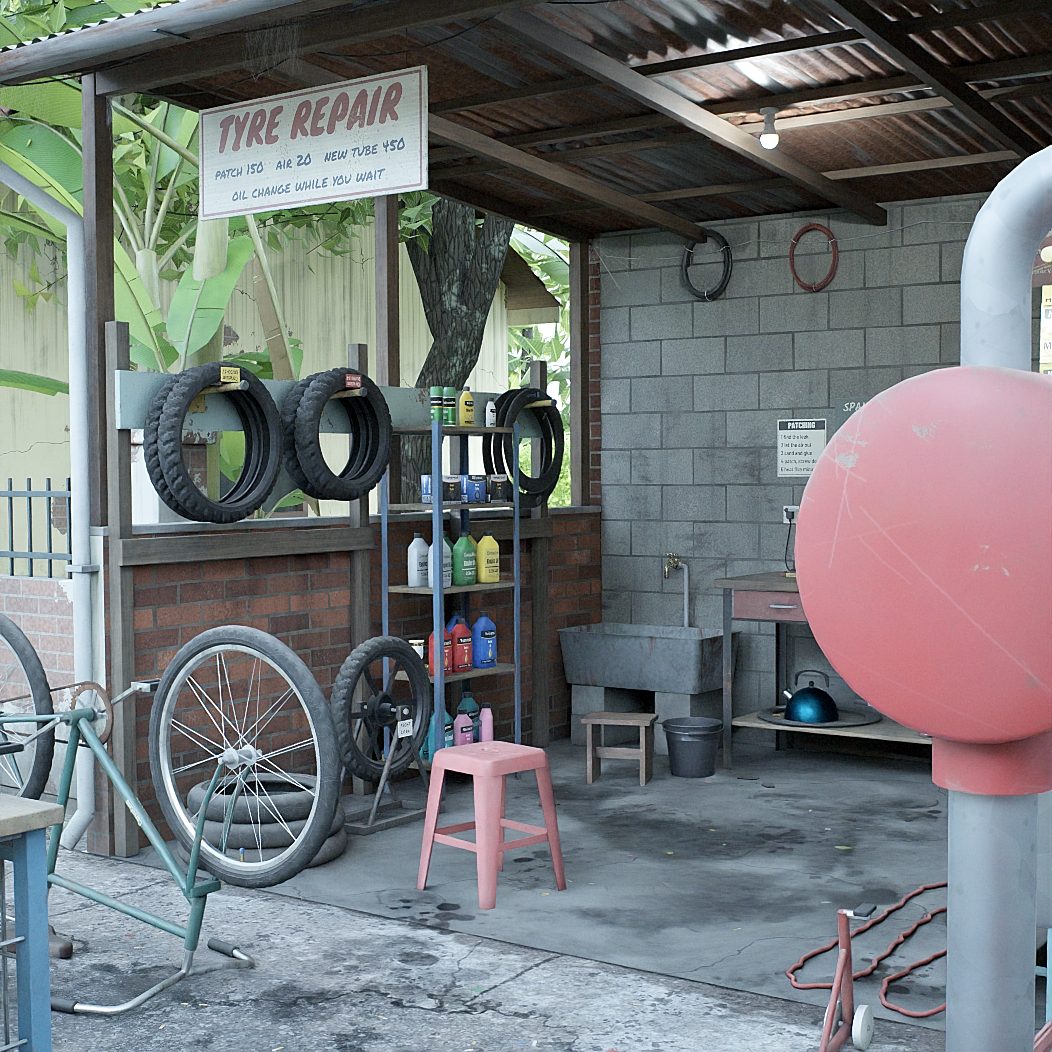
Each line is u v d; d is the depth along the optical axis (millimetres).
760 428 7425
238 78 5649
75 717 4156
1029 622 520
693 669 7132
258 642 3752
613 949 4325
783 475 7360
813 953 4238
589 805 6191
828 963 4183
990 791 545
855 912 3471
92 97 5315
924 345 6942
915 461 541
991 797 551
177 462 5278
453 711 6958
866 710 7056
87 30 4334
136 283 6871
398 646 5951
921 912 4654
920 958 4215
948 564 536
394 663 6642
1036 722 523
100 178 5338
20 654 4289
